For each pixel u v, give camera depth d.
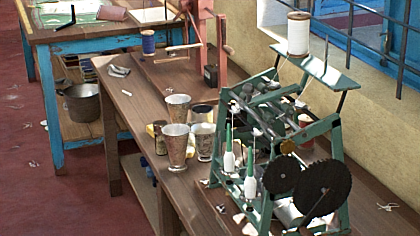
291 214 1.653
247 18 2.822
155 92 2.674
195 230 1.746
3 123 4.231
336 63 2.295
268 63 2.683
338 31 2.239
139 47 5.043
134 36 3.429
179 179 2.002
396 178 1.918
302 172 1.531
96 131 3.590
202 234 1.728
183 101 2.285
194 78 2.740
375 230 1.728
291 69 2.481
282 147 1.477
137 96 2.638
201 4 2.592
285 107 1.579
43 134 4.063
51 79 3.350
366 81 2.126
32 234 3.056
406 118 1.852
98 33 3.299
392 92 2.034
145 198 2.942
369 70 2.221
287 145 1.480
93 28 3.348
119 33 3.337
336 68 2.247
